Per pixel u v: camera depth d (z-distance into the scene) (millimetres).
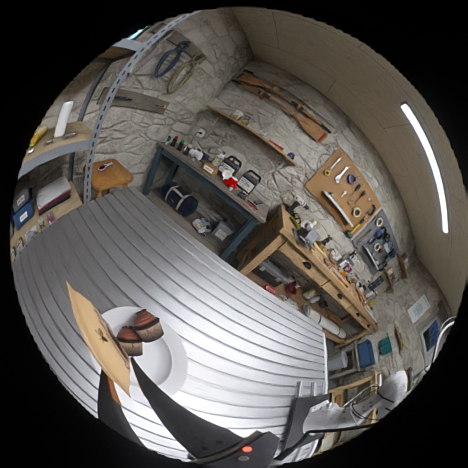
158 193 1529
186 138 1395
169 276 397
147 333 192
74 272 184
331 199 1253
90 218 297
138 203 491
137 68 210
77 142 178
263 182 1478
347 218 1281
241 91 1020
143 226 453
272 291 1398
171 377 179
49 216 226
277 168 1366
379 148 825
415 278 1024
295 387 317
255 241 1705
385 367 596
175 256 460
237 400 213
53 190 249
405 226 1098
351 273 1522
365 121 684
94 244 273
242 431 117
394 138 489
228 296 484
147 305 294
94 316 53
